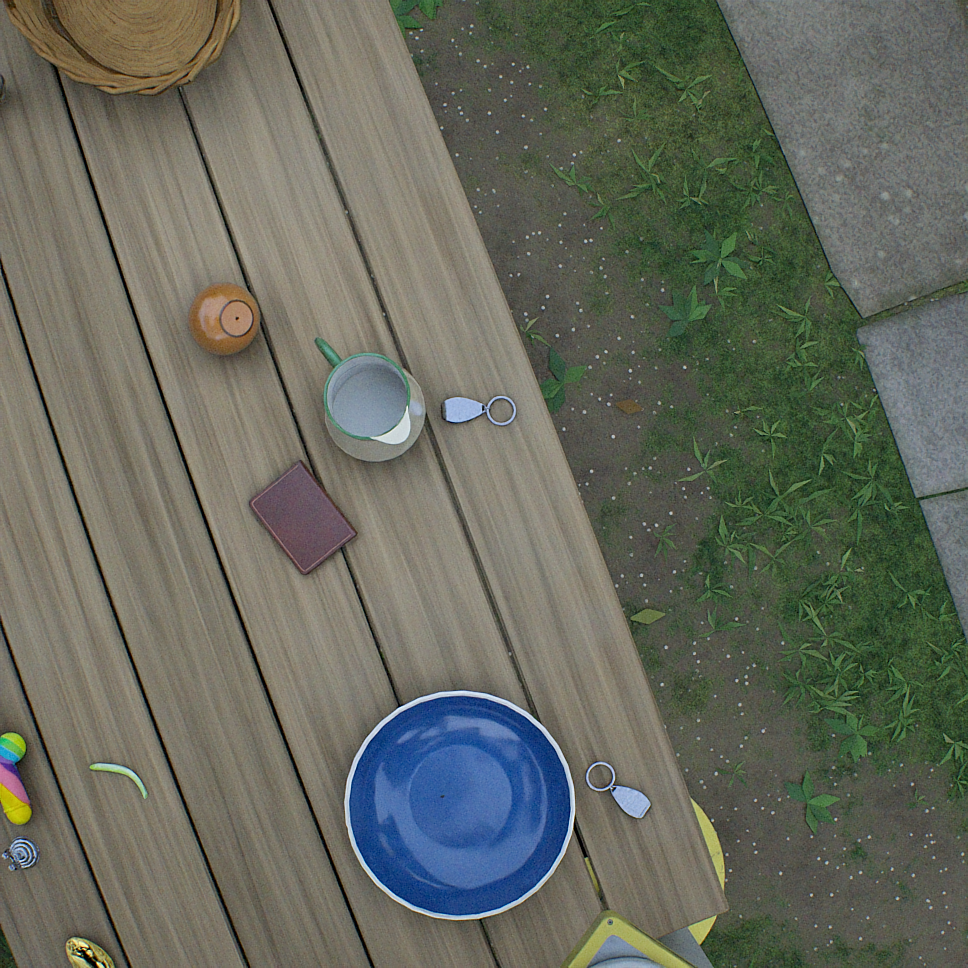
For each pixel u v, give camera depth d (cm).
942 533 227.2
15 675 153.8
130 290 155.1
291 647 153.5
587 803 152.5
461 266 154.9
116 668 153.5
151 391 154.6
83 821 152.9
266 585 153.7
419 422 147.4
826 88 229.9
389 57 155.9
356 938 152.2
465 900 148.1
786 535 227.8
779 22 230.5
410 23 231.2
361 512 153.9
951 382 228.0
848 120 229.6
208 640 153.6
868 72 230.0
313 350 154.6
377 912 152.3
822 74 230.0
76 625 153.7
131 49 155.3
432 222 155.1
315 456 154.2
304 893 152.4
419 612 153.5
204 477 154.2
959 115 229.6
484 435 154.1
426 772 152.4
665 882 152.1
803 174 229.3
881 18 230.4
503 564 153.6
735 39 230.6
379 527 153.9
